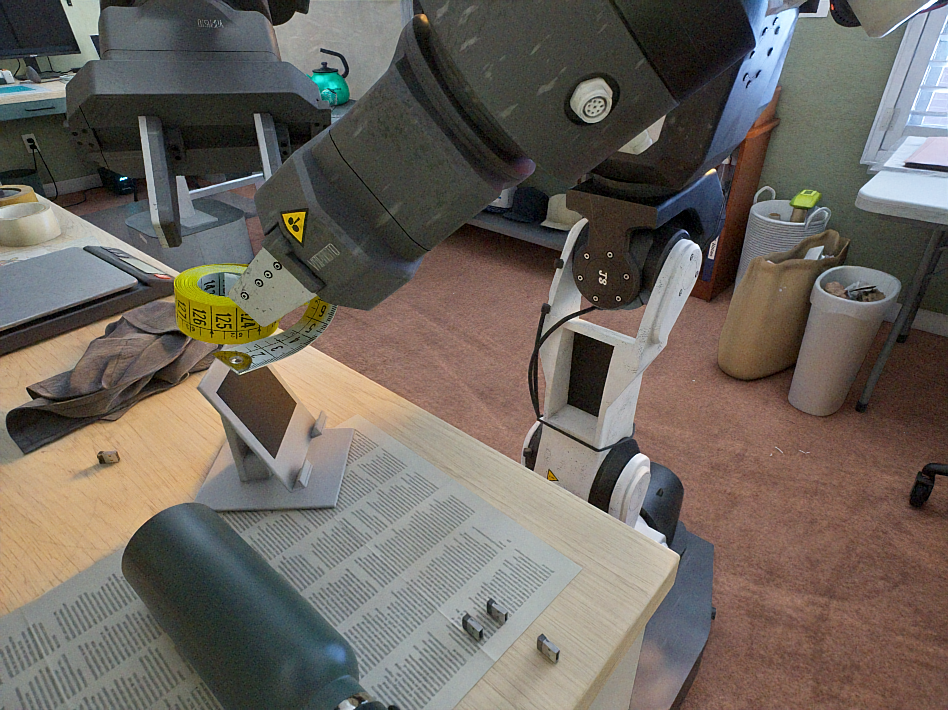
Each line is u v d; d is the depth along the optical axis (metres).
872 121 2.363
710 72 0.178
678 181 0.701
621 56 0.163
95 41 3.890
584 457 0.912
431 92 0.187
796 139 2.553
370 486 0.567
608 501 0.920
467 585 0.474
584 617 0.451
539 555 0.497
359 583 0.478
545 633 0.441
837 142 2.463
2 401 0.696
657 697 1.130
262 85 0.307
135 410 0.676
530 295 2.878
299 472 0.552
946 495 1.768
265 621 0.373
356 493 0.560
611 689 0.485
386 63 3.016
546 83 0.168
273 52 0.323
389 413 0.661
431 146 0.184
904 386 2.210
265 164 0.303
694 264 0.812
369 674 0.417
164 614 0.403
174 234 0.290
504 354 2.442
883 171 1.928
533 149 0.183
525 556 0.496
